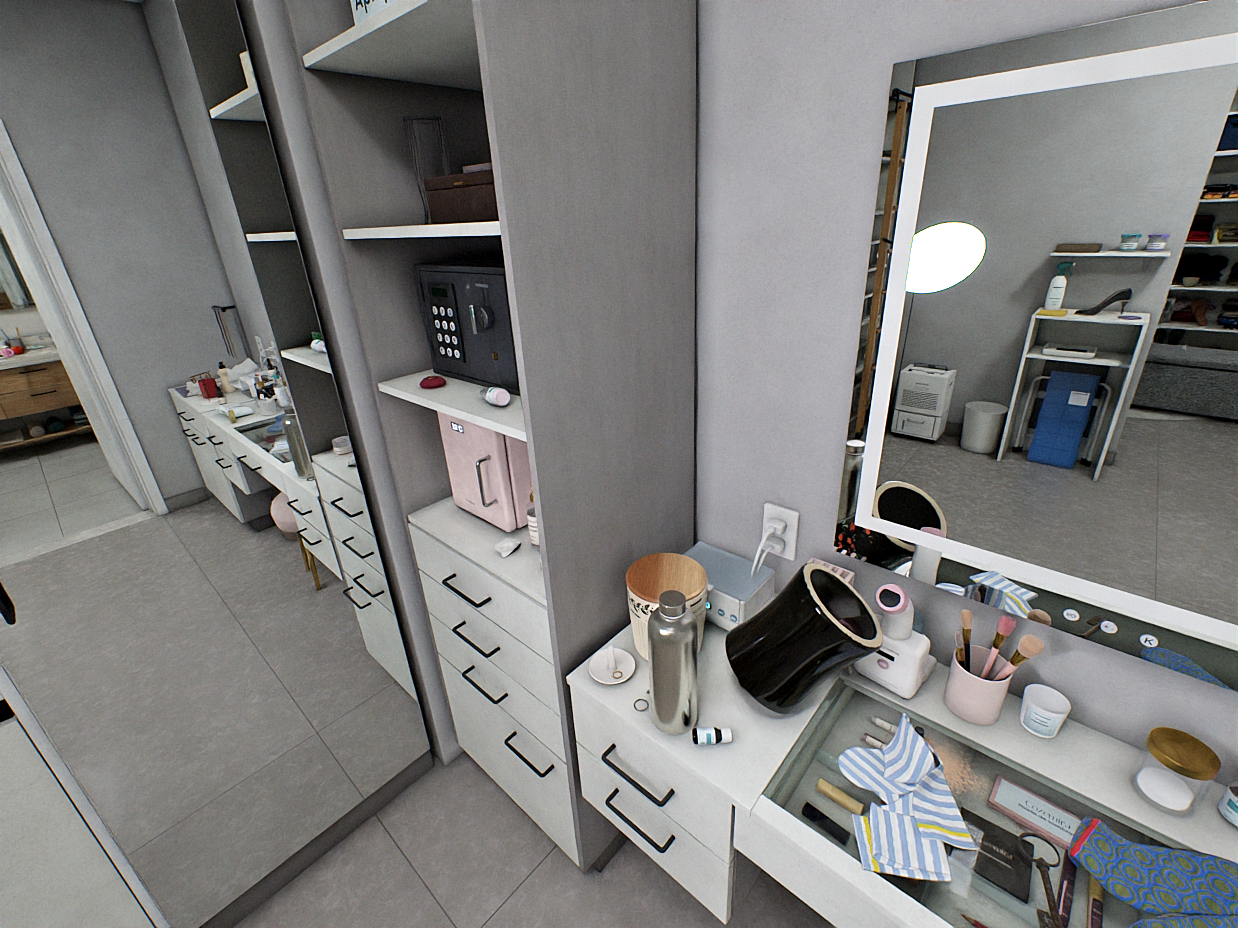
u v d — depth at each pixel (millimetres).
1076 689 925
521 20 724
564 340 910
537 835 1546
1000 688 908
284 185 1141
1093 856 733
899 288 875
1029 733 925
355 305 1196
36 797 1031
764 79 944
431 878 1459
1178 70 615
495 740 1489
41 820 1045
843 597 947
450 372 1270
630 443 1106
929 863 743
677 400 1195
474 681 1451
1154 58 624
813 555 1190
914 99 783
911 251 847
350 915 1390
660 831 1045
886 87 831
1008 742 912
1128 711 884
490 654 1253
